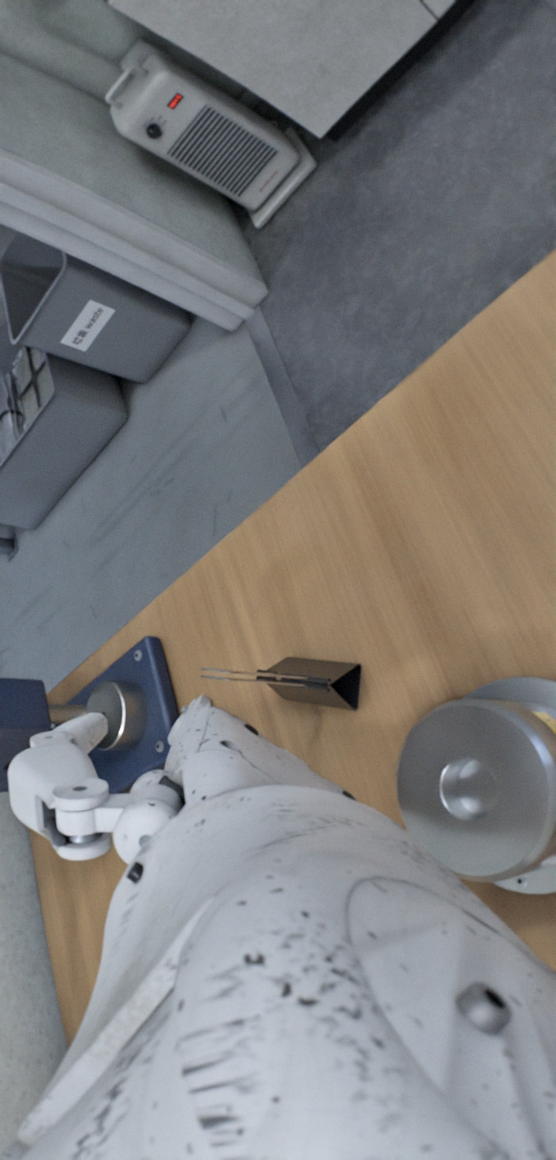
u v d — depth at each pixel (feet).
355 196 4.992
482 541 1.172
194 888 0.420
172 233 4.988
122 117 4.737
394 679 1.263
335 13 4.075
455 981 0.278
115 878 1.780
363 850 0.373
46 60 5.134
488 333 1.202
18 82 4.823
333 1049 0.209
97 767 1.808
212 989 0.241
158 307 5.944
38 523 7.750
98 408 6.530
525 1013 0.287
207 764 0.668
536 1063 0.251
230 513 5.579
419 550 1.256
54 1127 0.317
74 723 0.874
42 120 4.697
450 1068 0.219
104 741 1.684
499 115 4.158
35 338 5.815
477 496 1.187
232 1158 0.197
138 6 3.803
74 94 5.296
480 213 4.238
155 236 4.880
